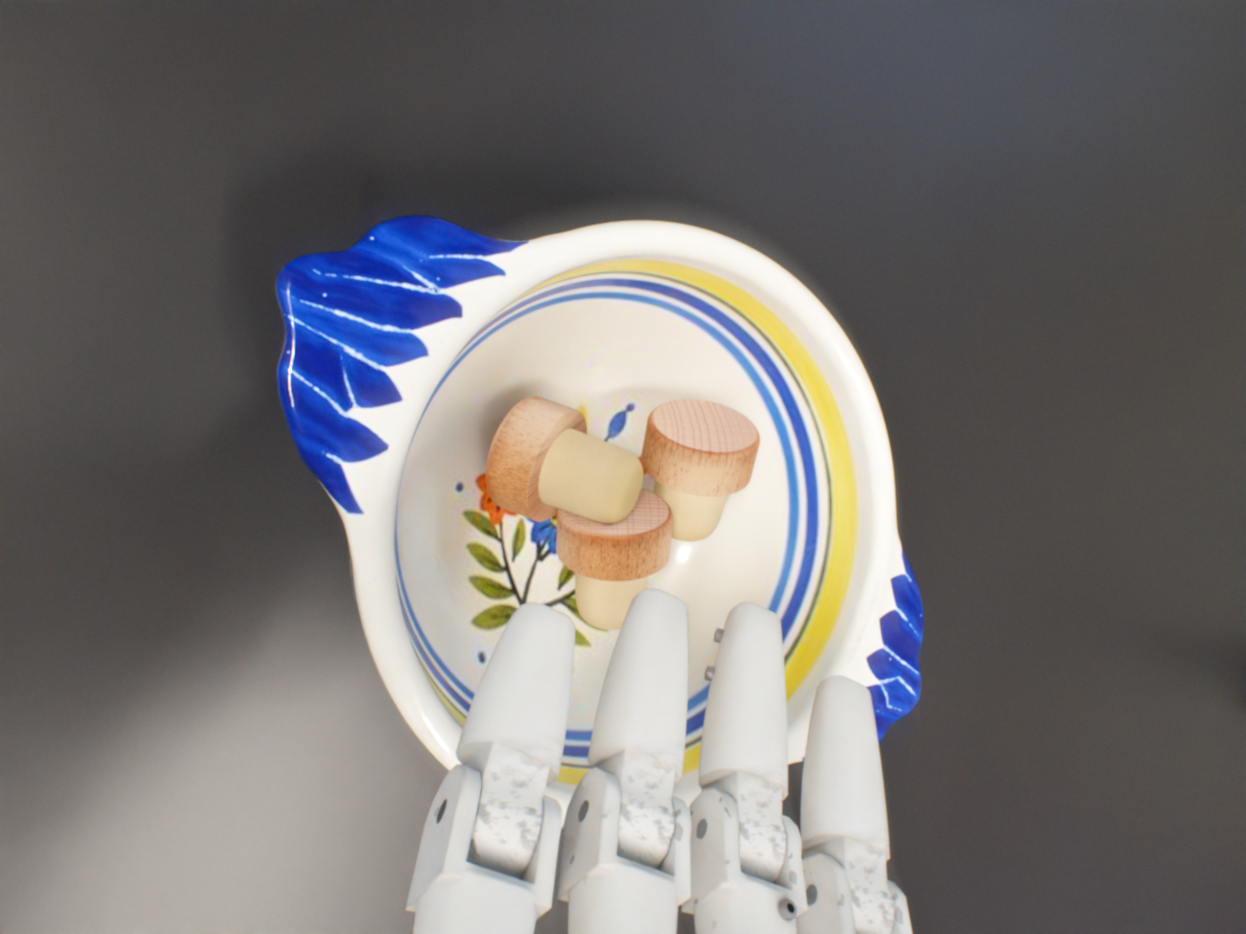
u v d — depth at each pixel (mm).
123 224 200
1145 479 385
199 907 213
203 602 211
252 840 218
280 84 214
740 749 134
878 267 307
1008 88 334
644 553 213
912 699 232
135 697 205
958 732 336
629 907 107
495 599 227
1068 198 353
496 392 220
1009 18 333
